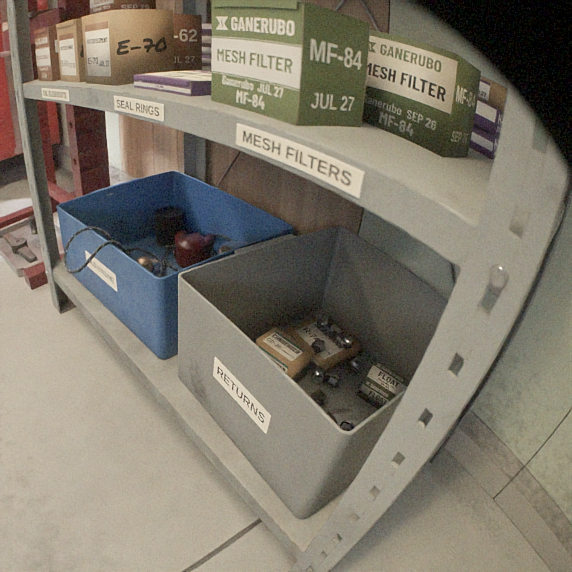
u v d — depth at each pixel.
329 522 0.398
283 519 0.517
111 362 0.872
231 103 0.292
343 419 0.611
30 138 0.688
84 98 0.429
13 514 0.652
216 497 0.672
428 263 0.583
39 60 0.528
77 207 0.802
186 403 0.643
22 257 1.163
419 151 0.252
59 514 0.654
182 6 0.612
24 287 1.063
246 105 0.279
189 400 0.647
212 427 0.614
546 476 0.485
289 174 0.752
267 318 0.706
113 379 0.841
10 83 1.203
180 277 0.530
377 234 0.650
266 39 0.219
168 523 0.644
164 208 0.901
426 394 0.236
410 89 0.239
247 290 0.629
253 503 0.547
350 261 0.663
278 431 0.471
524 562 0.521
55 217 1.338
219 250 0.746
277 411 0.457
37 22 0.651
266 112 0.267
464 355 0.198
